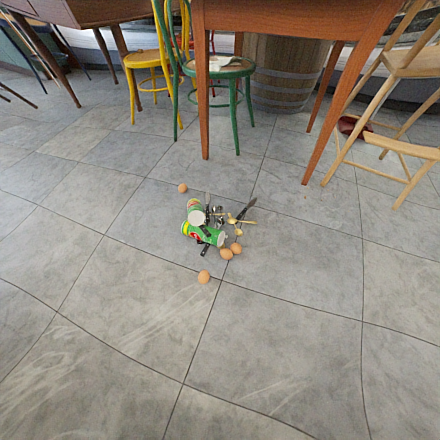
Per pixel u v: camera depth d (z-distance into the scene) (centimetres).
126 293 70.8
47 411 49.9
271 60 108.2
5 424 49.6
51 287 70.2
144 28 170.6
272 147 119.2
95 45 197.6
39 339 59.4
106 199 96.3
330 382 53.8
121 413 49.3
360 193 99.5
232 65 83.7
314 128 135.0
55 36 221.2
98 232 85.6
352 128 139.0
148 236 84.6
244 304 69.4
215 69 80.2
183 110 147.2
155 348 60.5
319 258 78.9
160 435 46.9
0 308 65.2
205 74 69.8
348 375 54.6
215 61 87.6
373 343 59.6
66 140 131.4
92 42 195.8
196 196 96.8
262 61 111.6
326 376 54.8
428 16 122.3
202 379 55.5
